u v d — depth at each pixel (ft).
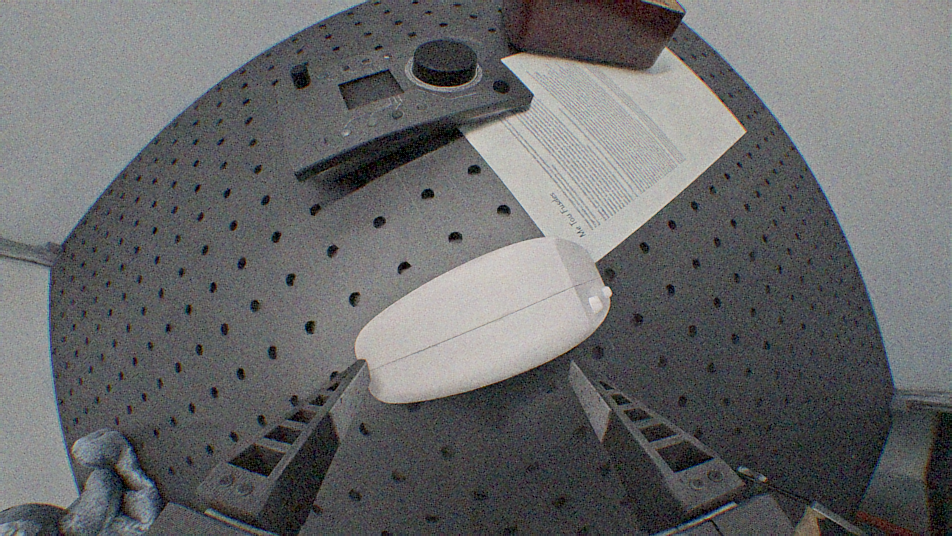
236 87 0.973
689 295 0.829
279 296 0.765
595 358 0.810
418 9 1.116
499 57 1.027
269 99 0.947
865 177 0.743
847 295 0.887
